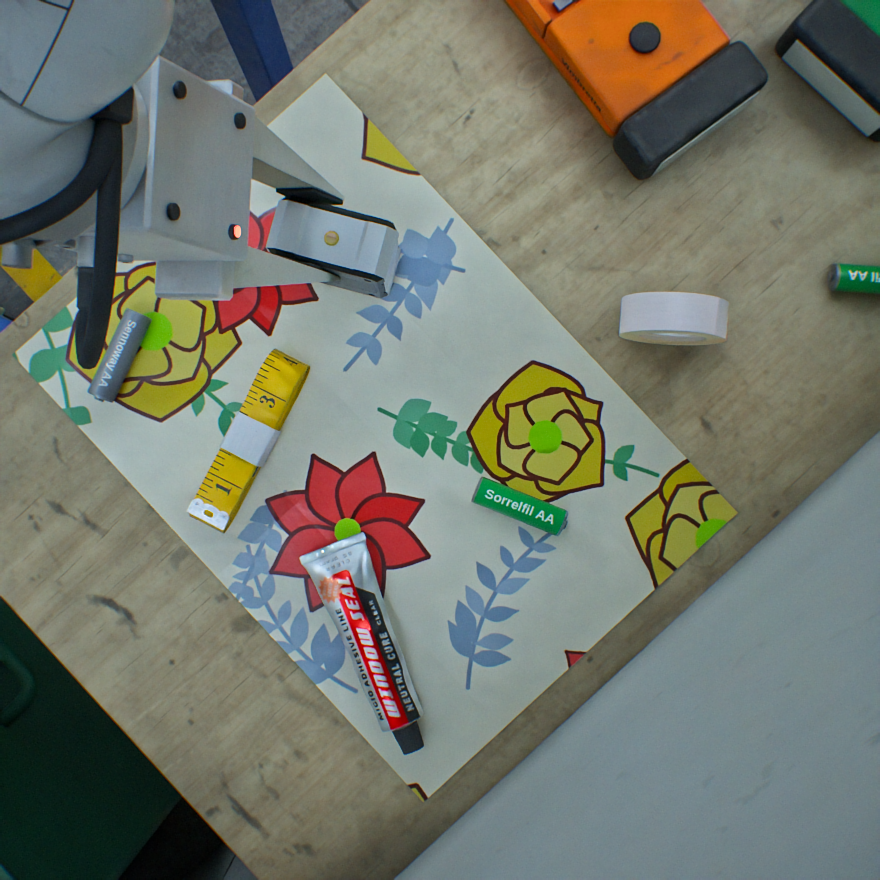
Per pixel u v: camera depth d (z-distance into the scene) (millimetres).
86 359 391
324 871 589
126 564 595
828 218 601
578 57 572
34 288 1505
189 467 596
